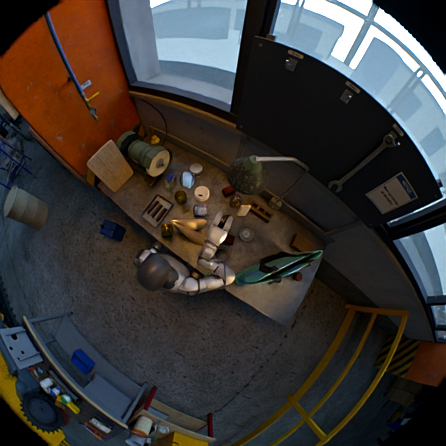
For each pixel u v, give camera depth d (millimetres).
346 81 218
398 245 542
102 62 476
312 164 579
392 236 531
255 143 746
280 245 986
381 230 576
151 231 963
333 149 451
